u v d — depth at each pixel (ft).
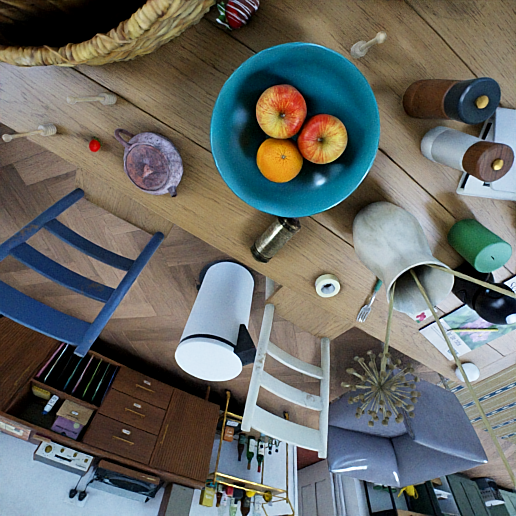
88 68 1.305
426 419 4.158
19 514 4.445
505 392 6.810
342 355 6.301
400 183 1.514
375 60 1.184
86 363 6.620
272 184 1.496
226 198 1.680
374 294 1.970
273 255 1.745
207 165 1.570
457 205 1.546
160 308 5.927
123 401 5.836
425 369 6.420
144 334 6.560
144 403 6.076
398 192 1.546
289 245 1.831
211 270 4.866
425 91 1.063
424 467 4.805
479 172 0.968
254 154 1.443
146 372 7.657
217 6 1.029
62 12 1.039
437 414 4.406
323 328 3.656
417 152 1.403
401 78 1.213
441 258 1.772
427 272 1.256
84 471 4.793
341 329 3.640
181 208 1.747
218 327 3.605
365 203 1.609
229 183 1.340
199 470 5.647
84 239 2.550
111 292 2.321
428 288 1.214
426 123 1.314
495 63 1.121
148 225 2.974
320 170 1.445
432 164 1.429
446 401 4.880
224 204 1.705
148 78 1.320
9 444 5.080
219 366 3.580
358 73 1.007
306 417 8.377
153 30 0.973
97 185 2.743
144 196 1.720
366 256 1.393
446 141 1.162
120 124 1.467
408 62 1.171
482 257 1.386
